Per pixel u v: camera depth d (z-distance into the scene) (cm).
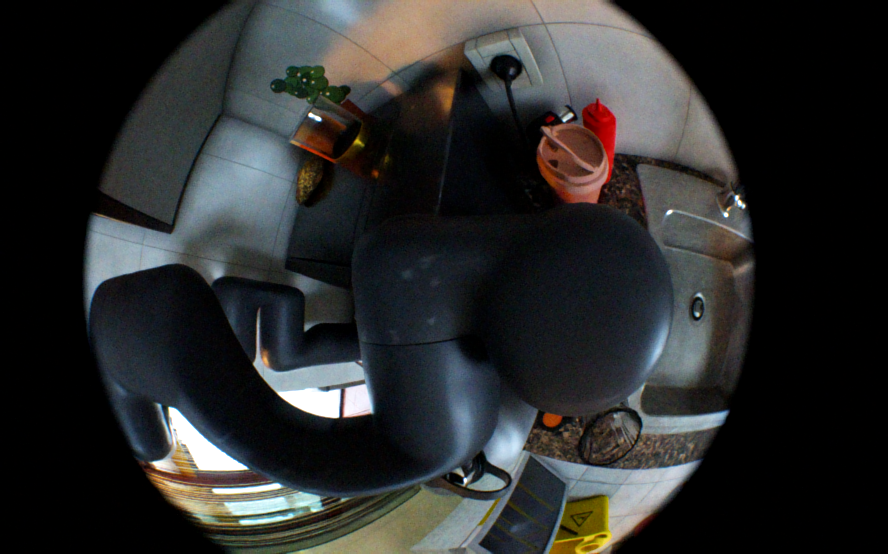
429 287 7.5
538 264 5.2
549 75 16.3
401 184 20.7
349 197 27.5
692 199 11.6
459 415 7.4
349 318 68.3
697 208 10.9
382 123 26.4
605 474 49.9
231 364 7.5
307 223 37.6
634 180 22.0
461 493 10.4
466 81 19.4
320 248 30.9
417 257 7.6
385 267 8.2
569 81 15.5
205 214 30.2
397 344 7.9
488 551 23.6
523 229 5.8
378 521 68.6
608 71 9.2
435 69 21.7
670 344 21.8
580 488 56.5
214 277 34.4
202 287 7.4
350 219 26.1
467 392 7.7
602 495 41.1
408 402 7.6
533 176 36.4
